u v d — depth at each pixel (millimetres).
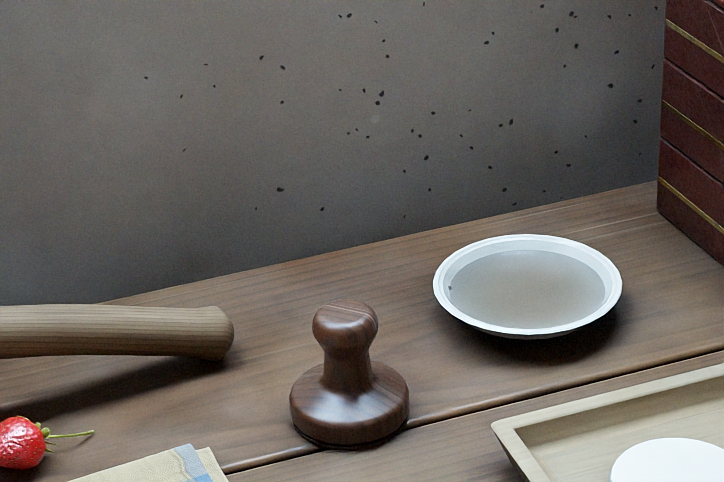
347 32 1053
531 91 1116
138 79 1021
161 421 901
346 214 1113
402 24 1063
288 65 1050
